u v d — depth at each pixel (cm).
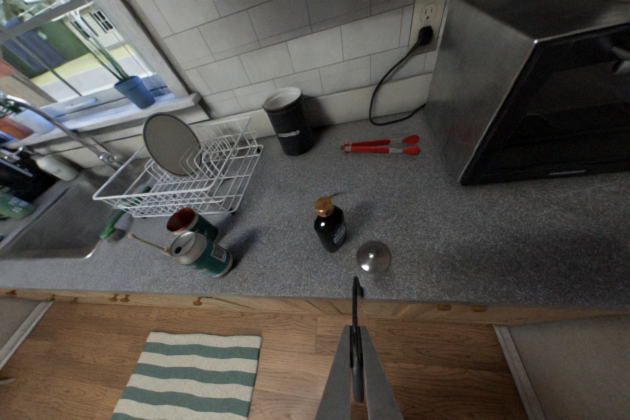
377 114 64.3
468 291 31.3
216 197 57.2
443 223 38.8
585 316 55.1
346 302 63.5
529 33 22.8
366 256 37.7
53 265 59.3
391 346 101.1
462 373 89.6
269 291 38.9
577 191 36.4
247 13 46.9
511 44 25.0
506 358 88.7
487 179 38.2
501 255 33.2
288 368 105.8
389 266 36.4
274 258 43.0
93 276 52.7
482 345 93.5
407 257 36.6
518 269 31.5
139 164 85.6
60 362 138.4
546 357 71.3
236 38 51.0
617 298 26.9
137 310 148.5
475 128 33.7
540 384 74.5
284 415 95.3
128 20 48.5
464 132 37.2
